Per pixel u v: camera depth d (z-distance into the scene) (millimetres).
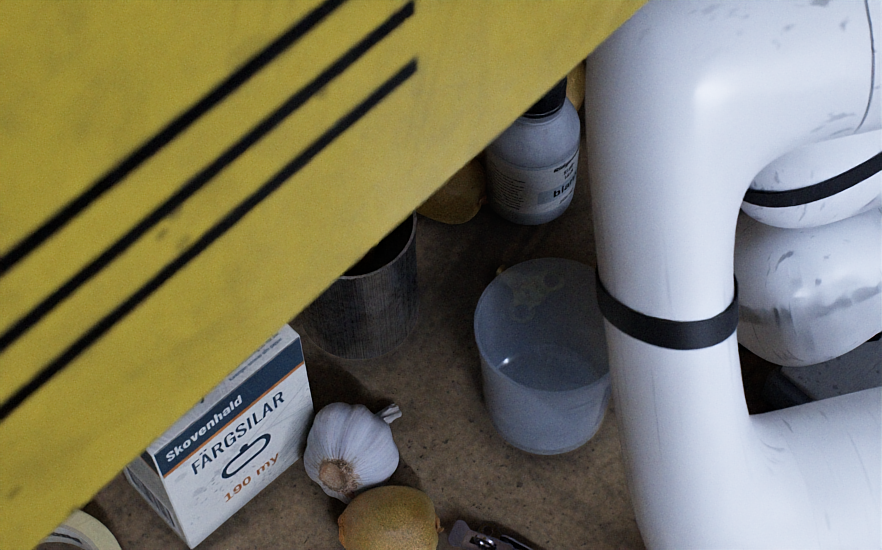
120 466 360
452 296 973
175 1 270
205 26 282
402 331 944
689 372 555
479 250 991
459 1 350
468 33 363
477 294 974
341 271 389
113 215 296
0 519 333
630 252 549
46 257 287
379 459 867
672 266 538
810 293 736
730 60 512
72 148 273
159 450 778
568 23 403
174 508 835
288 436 883
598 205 563
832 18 515
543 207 979
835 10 515
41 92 258
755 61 513
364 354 944
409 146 375
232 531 892
